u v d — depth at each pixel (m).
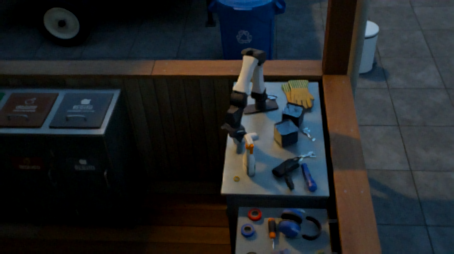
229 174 2.359
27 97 2.975
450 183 3.515
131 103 3.175
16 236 3.350
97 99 2.926
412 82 4.418
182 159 3.506
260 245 2.142
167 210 3.455
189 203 3.493
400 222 3.284
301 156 2.414
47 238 3.326
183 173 3.609
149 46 5.086
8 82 3.130
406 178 3.572
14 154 2.885
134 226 3.365
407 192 3.474
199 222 3.364
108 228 3.363
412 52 4.774
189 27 5.336
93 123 2.763
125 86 3.081
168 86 3.056
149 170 3.613
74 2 4.824
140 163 3.511
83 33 5.020
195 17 5.494
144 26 5.401
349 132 2.509
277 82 2.975
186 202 3.502
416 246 3.141
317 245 2.128
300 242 2.144
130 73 2.998
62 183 3.039
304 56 4.814
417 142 3.843
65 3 4.791
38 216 3.299
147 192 3.584
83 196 3.114
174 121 3.257
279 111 2.691
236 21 4.293
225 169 2.385
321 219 2.230
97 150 2.811
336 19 2.643
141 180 3.544
